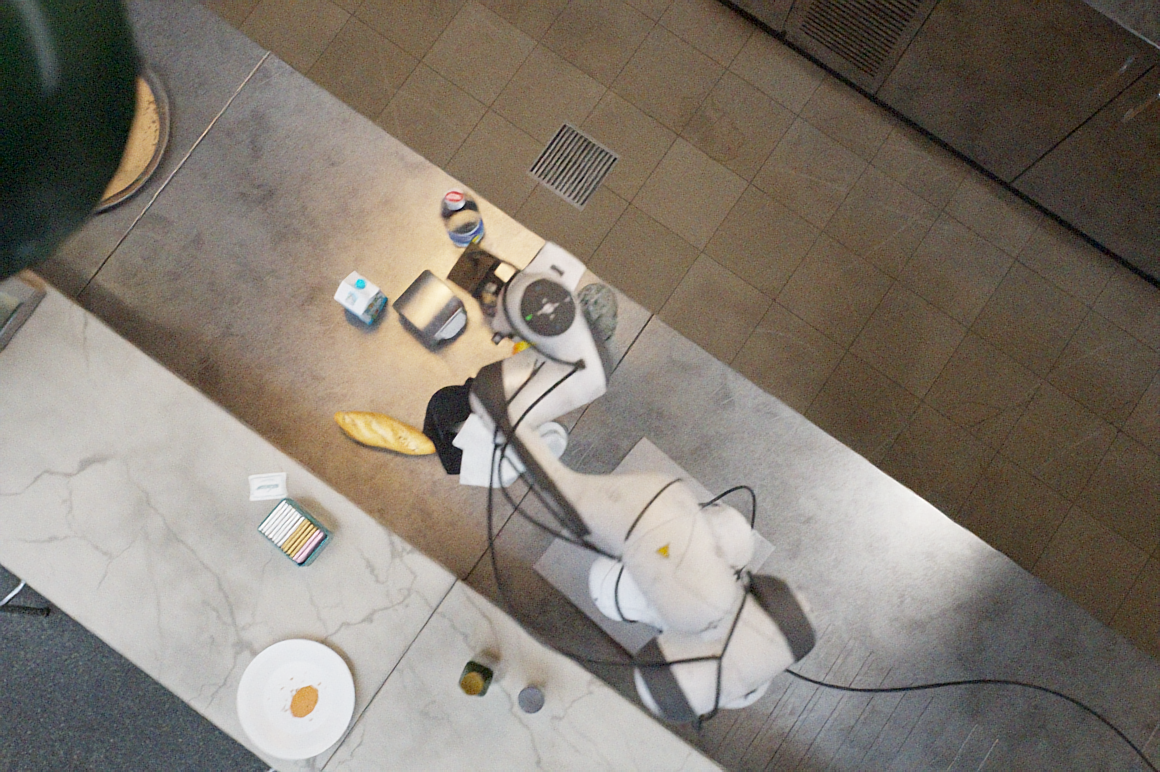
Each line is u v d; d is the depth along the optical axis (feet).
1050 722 5.859
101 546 5.392
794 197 9.332
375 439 5.932
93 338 5.539
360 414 5.968
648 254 9.258
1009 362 9.135
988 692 5.880
